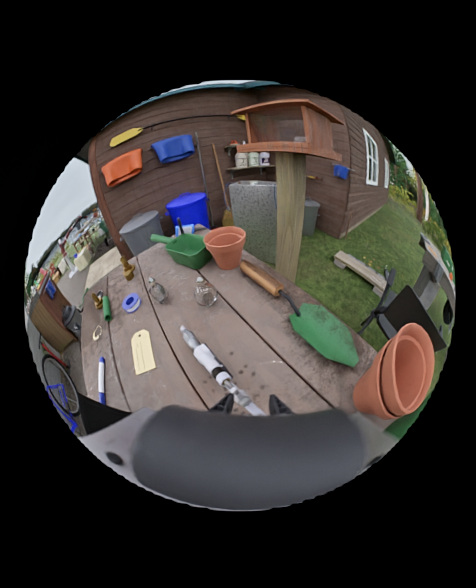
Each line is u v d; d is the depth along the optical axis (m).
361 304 1.260
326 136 0.294
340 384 0.197
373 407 0.102
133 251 1.498
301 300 0.316
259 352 0.257
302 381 0.215
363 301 1.278
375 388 0.109
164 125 0.926
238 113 0.334
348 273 1.540
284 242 0.751
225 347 0.269
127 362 0.254
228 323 0.300
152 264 0.460
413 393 0.074
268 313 0.305
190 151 1.336
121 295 0.385
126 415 0.166
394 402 0.070
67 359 1.047
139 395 0.211
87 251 2.601
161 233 1.603
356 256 1.728
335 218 1.846
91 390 0.198
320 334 0.255
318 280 1.513
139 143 0.944
